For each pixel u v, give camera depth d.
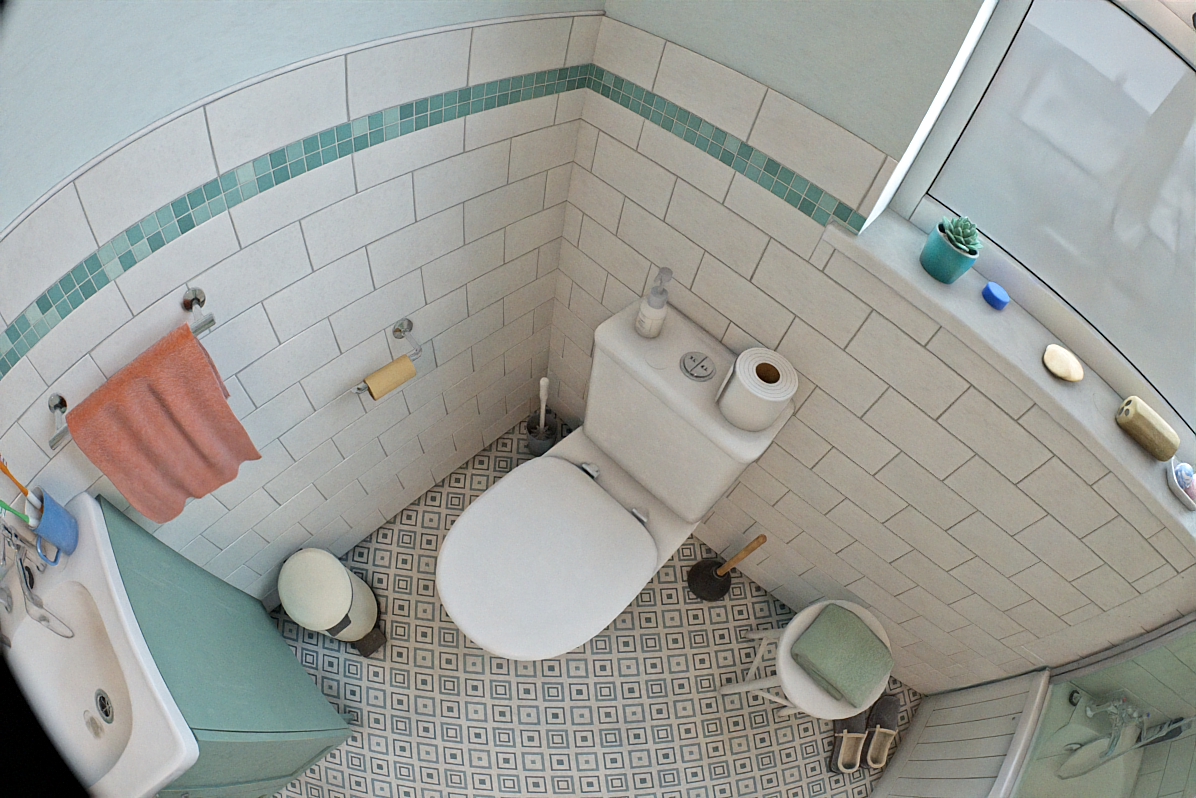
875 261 0.685
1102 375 0.682
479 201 0.842
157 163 0.287
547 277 1.194
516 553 0.866
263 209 0.470
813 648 0.862
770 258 0.822
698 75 0.726
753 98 0.694
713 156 0.789
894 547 0.968
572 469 1.034
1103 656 0.678
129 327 0.327
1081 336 0.686
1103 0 0.430
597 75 0.840
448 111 0.654
